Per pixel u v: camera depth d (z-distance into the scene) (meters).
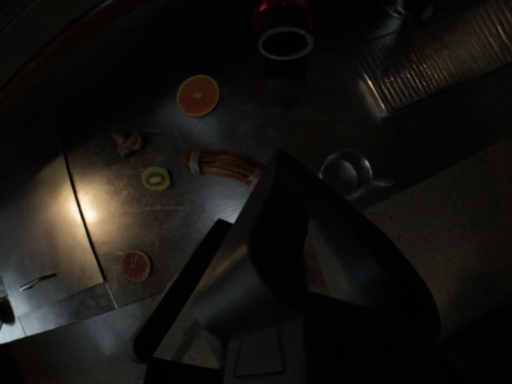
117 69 0.445
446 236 1.134
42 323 0.484
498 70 0.320
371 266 0.054
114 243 0.444
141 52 0.437
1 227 0.500
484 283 1.081
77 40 0.285
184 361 1.373
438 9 0.340
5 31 0.216
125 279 0.441
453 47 0.335
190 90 0.413
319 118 0.385
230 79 0.408
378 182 0.329
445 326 1.124
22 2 0.199
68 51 0.294
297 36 0.290
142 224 0.434
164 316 0.099
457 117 0.343
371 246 0.057
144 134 0.434
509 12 0.300
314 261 1.255
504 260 1.057
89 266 0.448
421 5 0.315
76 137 0.460
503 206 1.060
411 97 0.337
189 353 1.367
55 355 1.556
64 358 1.539
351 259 0.060
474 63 0.313
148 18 0.424
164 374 0.090
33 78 0.299
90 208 0.453
